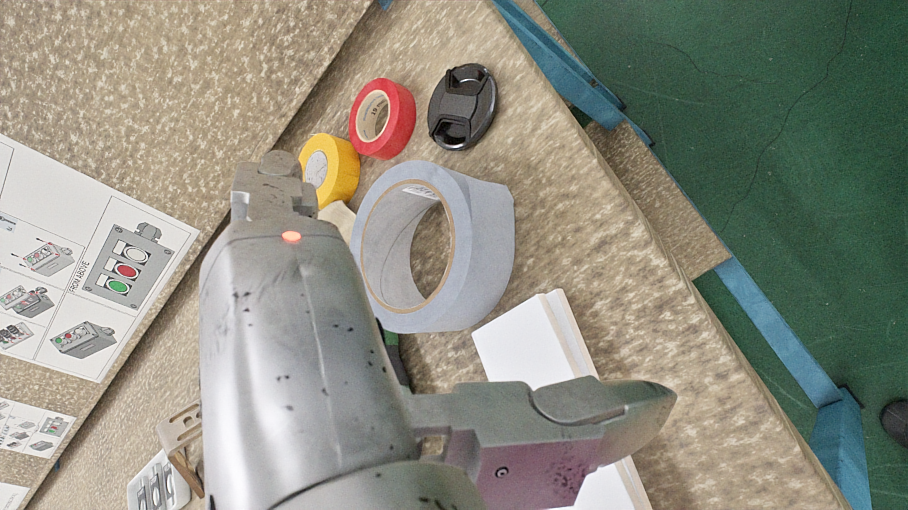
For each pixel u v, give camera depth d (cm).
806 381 69.7
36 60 41.2
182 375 61.2
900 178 76.7
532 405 12.6
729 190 92.7
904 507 73.1
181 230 54.8
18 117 44.8
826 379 68.2
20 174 49.0
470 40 33.5
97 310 63.8
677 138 99.9
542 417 12.0
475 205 26.5
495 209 27.9
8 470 96.6
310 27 40.2
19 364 71.7
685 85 99.8
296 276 10.6
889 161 77.8
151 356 69.2
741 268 76.5
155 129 46.1
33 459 93.6
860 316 78.4
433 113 34.0
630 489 21.7
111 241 55.6
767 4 91.3
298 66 42.4
